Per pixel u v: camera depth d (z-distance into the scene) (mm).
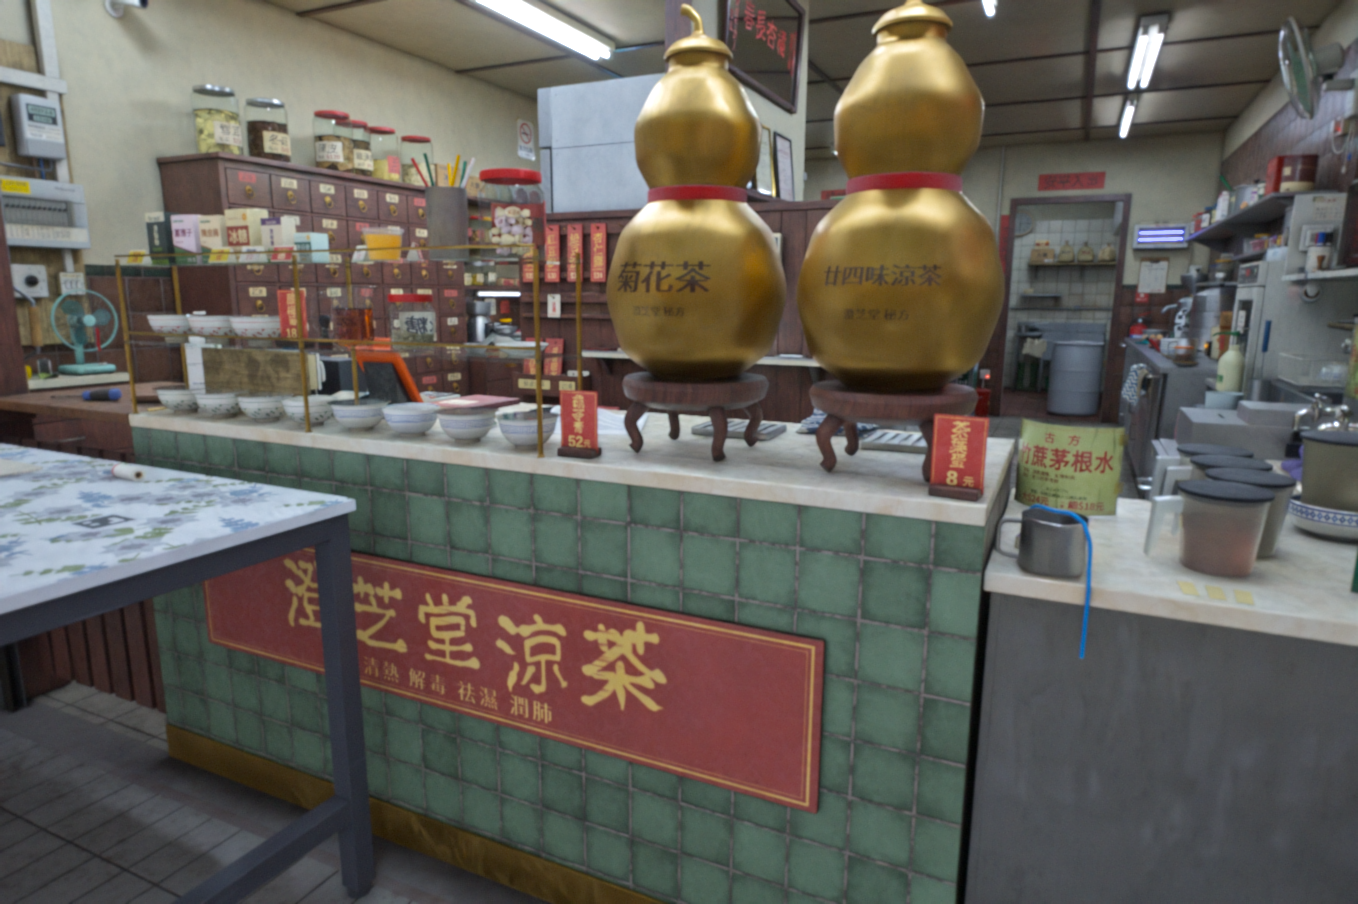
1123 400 6838
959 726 1208
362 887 1630
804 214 2759
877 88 1181
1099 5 4008
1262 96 5632
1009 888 1260
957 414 1248
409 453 1587
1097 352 8120
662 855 1490
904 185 1203
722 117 1313
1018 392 10292
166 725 2111
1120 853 1179
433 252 1532
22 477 1675
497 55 4933
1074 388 8178
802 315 1306
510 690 1567
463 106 5376
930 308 1165
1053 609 1163
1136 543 1304
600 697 1475
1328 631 1003
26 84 3122
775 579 1298
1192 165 7182
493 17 4223
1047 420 7976
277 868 1441
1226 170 6803
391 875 1697
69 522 1349
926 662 1213
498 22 4334
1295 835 1079
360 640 1728
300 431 1723
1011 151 7779
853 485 1255
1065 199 7640
